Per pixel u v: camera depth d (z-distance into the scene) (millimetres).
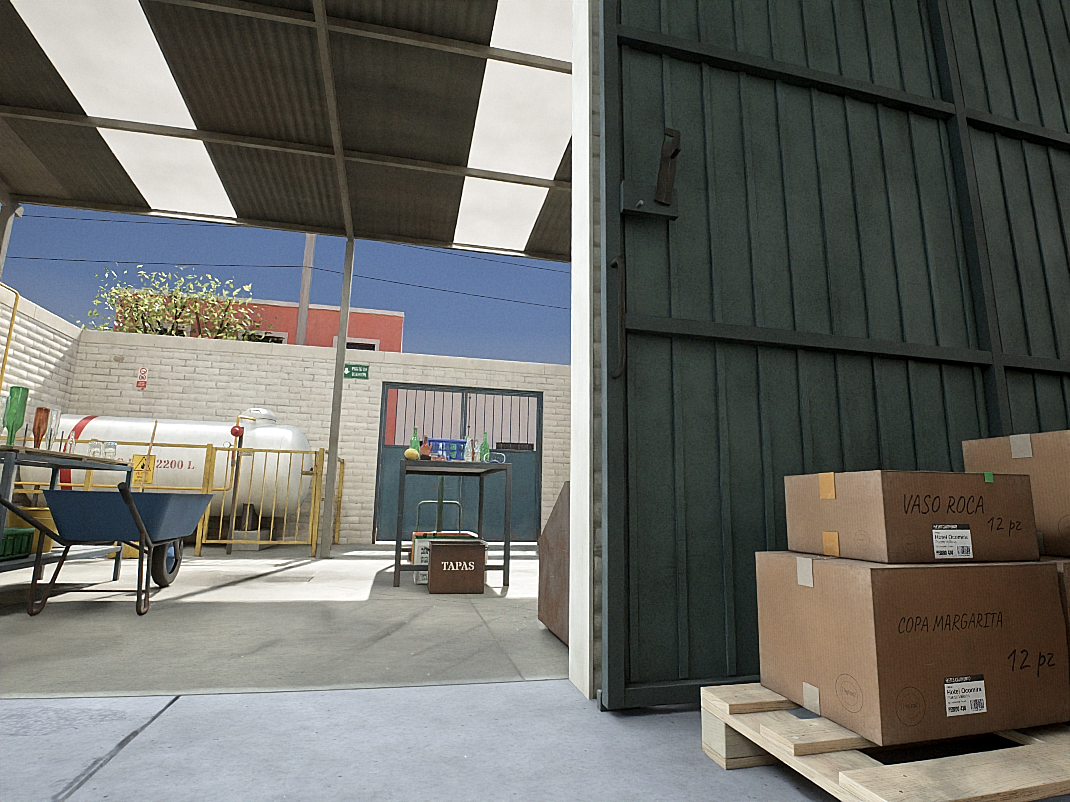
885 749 1281
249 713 1444
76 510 2590
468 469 4767
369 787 1089
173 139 4561
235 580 3700
